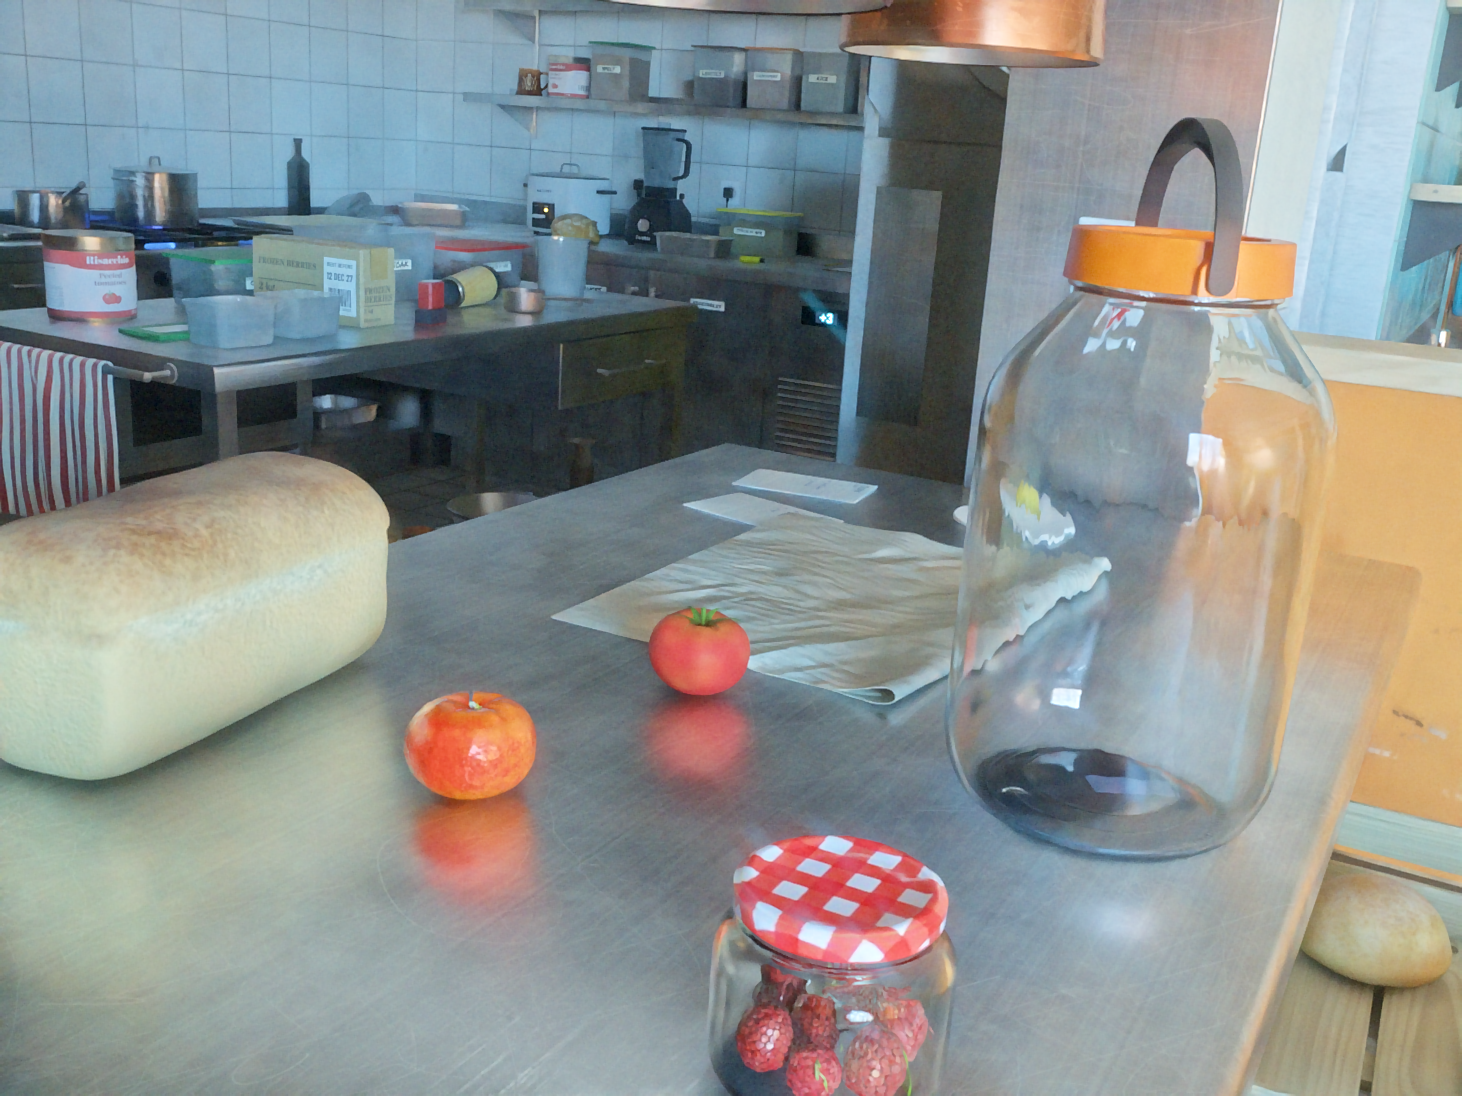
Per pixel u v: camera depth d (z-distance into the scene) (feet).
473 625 3.013
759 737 2.547
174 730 2.230
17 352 7.792
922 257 5.969
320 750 2.376
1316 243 7.953
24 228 13.337
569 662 2.842
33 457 7.941
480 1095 1.561
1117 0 4.015
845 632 3.088
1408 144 7.767
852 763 2.465
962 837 2.226
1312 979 2.890
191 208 15.404
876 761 2.480
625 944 1.870
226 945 1.807
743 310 15.242
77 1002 1.674
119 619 2.096
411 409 17.732
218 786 2.226
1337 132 7.783
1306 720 2.801
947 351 6.007
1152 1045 1.732
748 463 4.693
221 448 7.593
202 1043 1.616
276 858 2.025
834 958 1.466
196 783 2.231
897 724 2.646
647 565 3.513
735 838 2.173
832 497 4.300
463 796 2.189
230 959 1.778
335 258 8.947
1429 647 4.328
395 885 1.975
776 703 2.706
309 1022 1.666
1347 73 7.699
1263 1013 1.839
